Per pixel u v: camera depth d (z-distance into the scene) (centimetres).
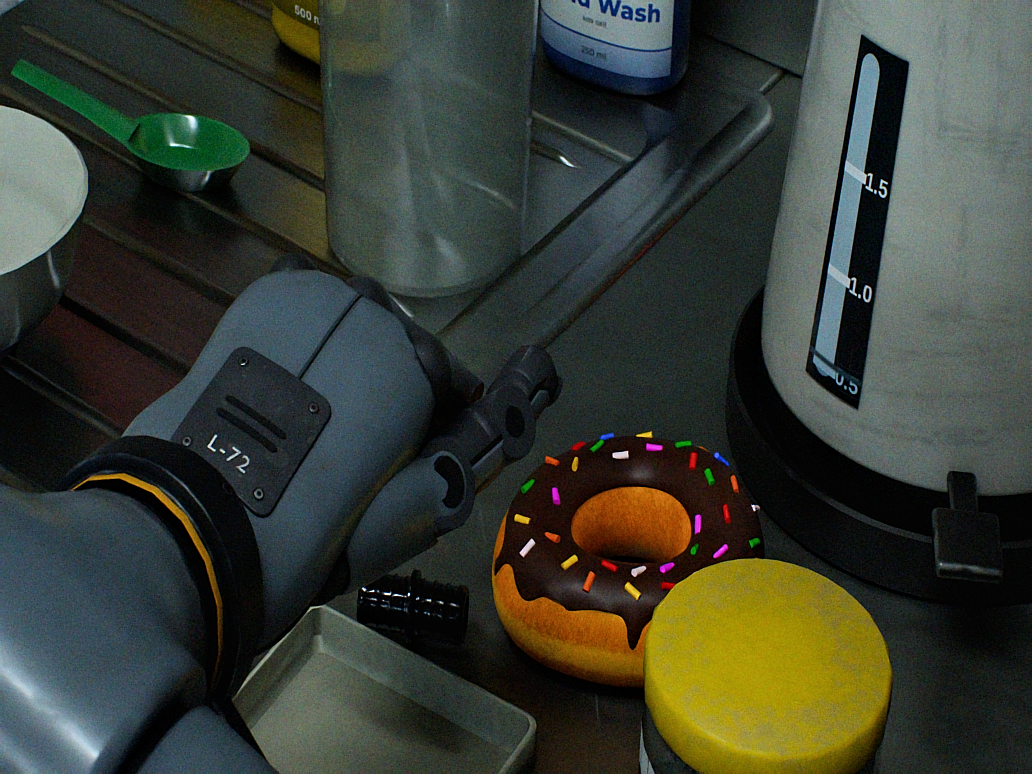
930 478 87.5
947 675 85.5
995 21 81.0
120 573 56.3
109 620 54.6
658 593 82.4
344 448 66.1
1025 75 81.6
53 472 92.7
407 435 67.8
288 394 66.2
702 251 105.3
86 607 54.4
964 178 83.2
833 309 87.7
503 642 85.9
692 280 103.6
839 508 88.5
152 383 97.2
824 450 89.6
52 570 54.6
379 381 67.6
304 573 64.5
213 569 60.6
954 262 84.3
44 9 120.1
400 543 67.7
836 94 86.0
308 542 64.6
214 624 61.0
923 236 84.4
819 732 71.2
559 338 100.0
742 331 96.8
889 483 88.2
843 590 76.0
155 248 104.5
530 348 73.5
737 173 110.3
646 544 87.9
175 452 61.6
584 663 82.9
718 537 84.3
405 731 81.9
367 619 84.9
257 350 67.2
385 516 67.0
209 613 61.0
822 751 70.7
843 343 87.6
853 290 86.7
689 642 73.9
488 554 89.5
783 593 75.8
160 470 60.9
